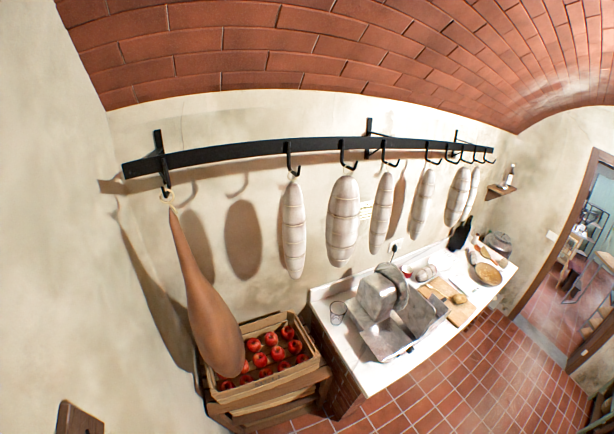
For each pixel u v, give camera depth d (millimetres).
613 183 1669
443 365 1543
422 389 1388
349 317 1116
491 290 1188
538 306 1857
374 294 969
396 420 1197
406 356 886
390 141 608
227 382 805
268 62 529
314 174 854
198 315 497
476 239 1643
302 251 579
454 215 856
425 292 1214
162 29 323
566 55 359
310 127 754
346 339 998
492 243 1706
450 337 940
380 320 1011
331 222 597
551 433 591
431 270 1296
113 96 419
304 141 508
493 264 1423
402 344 877
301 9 381
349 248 628
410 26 453
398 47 544
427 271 1284
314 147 526
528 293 1595
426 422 1133
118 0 203
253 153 474
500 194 1517
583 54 286
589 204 2157
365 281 1026
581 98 652
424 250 1491
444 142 711
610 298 1417
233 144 446
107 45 285
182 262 456
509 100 896
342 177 554
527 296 1605
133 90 442
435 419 1136
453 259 1511
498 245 1654
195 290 486
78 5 157
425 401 1289
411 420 1175
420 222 763
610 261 1053
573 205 1075
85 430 133
